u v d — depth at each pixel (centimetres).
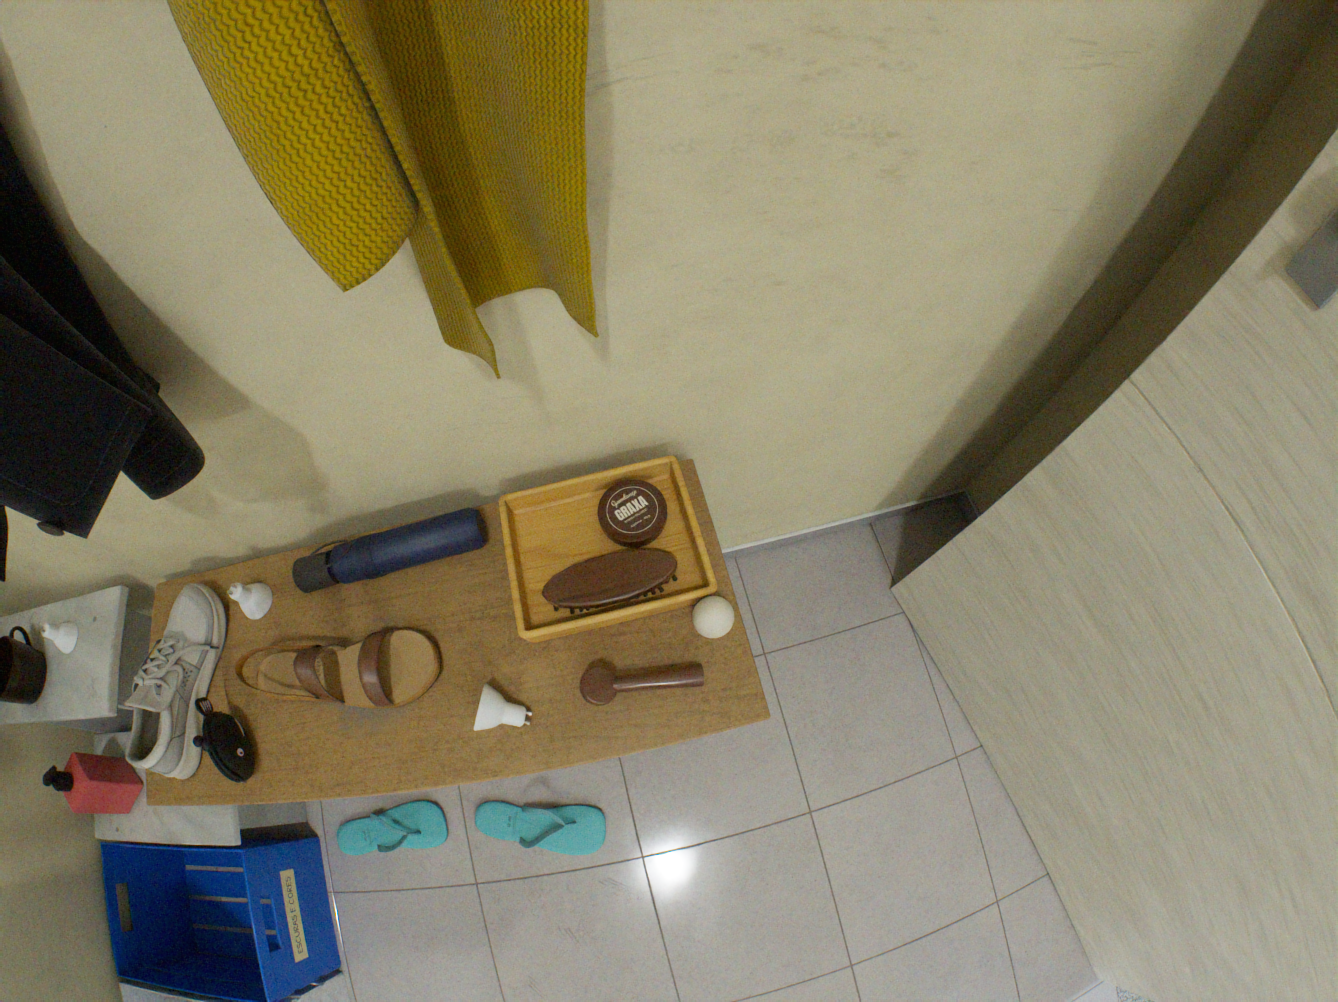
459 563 59.7
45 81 12.7
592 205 33.3
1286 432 25.9
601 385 51.3
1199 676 39.6
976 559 73.5
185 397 36.5
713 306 44.9
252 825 69.1
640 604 53.1
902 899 76.4
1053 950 67.3
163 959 59.4
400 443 51.2
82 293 23.0
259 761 49.0
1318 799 24.7
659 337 47.0
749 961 73.4
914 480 95.5
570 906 78.8
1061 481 53.0
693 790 87.9
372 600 57.8
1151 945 48.4
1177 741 43.6
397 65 20.7
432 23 19.1
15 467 16.6
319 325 35.5
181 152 20.5
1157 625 44.4
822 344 52.9
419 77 22.0
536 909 78.5
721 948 74.7
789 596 103.5
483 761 49.9
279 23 10.6
